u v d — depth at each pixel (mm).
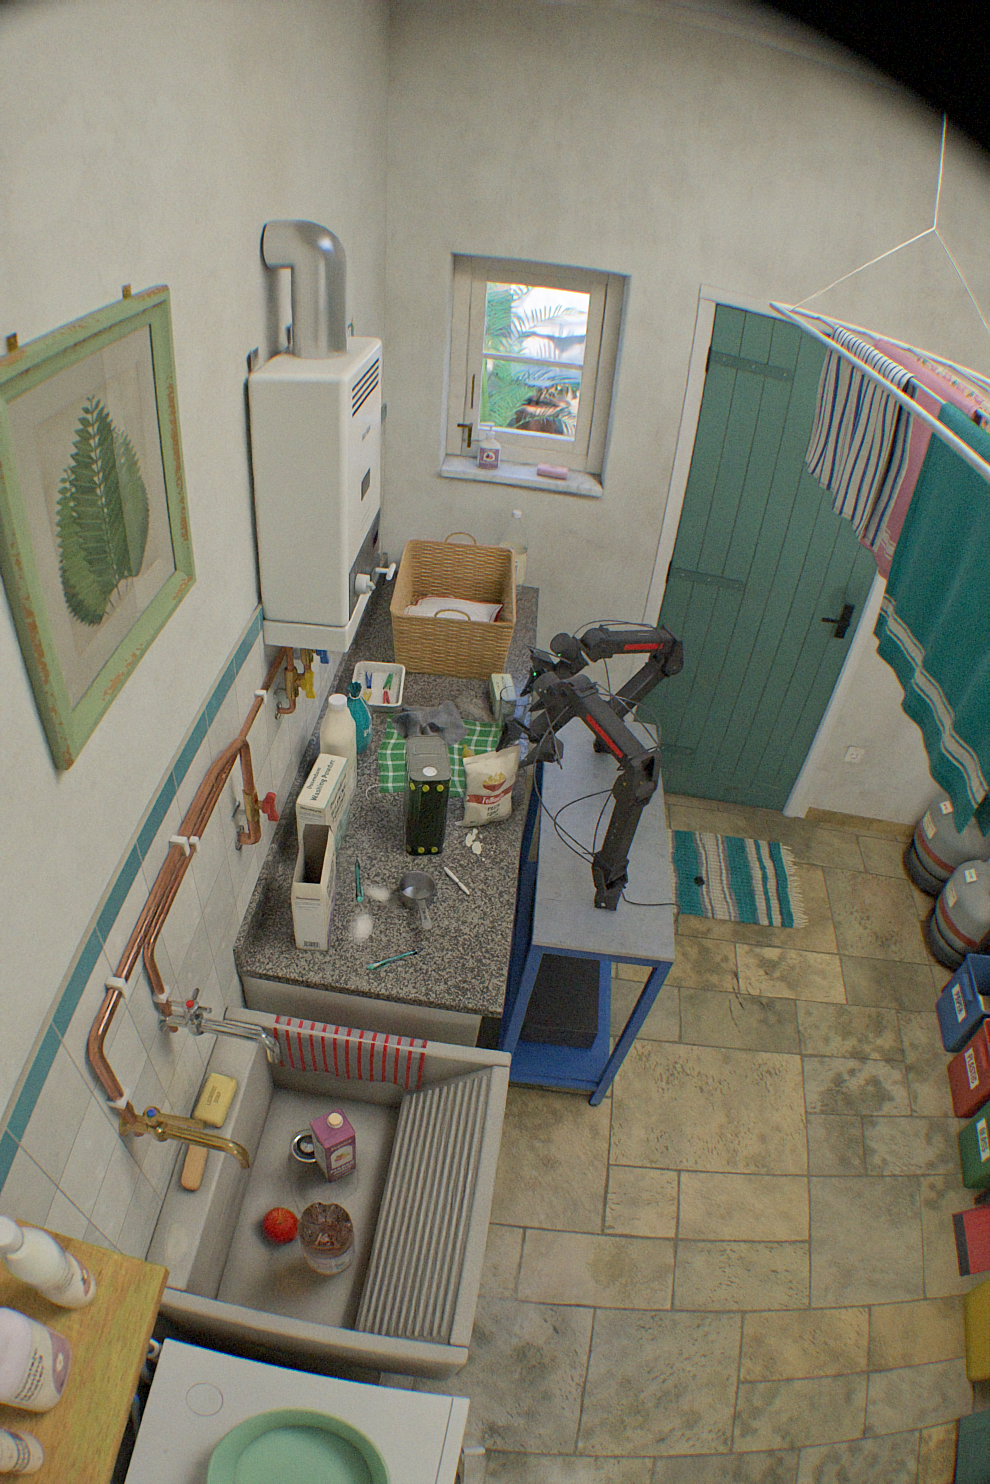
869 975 2793
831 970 2819
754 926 2973
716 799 3428
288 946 1814
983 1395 1578
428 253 2083
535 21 1404
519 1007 2138
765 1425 1694
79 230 650
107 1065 1066
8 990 845
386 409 2506
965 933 2610
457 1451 1117
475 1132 1553
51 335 653
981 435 718
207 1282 1452
